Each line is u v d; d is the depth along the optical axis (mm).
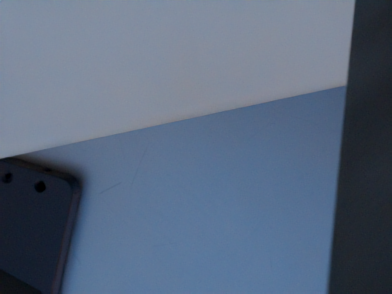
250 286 293
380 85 58
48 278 300
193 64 122
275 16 119
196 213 294
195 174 293
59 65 126
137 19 123
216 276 295
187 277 298
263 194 289
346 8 117
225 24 120
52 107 127
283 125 285
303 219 287
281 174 287
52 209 297
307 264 288
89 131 126
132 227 300
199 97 122
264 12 119
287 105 284
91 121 126
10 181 299
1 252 303
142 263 300
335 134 281
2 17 127
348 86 62
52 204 297
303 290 290
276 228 289
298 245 288
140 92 124
